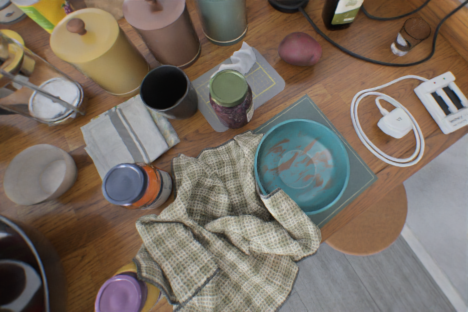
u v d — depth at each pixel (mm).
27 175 404
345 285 1164
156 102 418
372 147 457
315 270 1182
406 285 1170
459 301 1074
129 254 387
